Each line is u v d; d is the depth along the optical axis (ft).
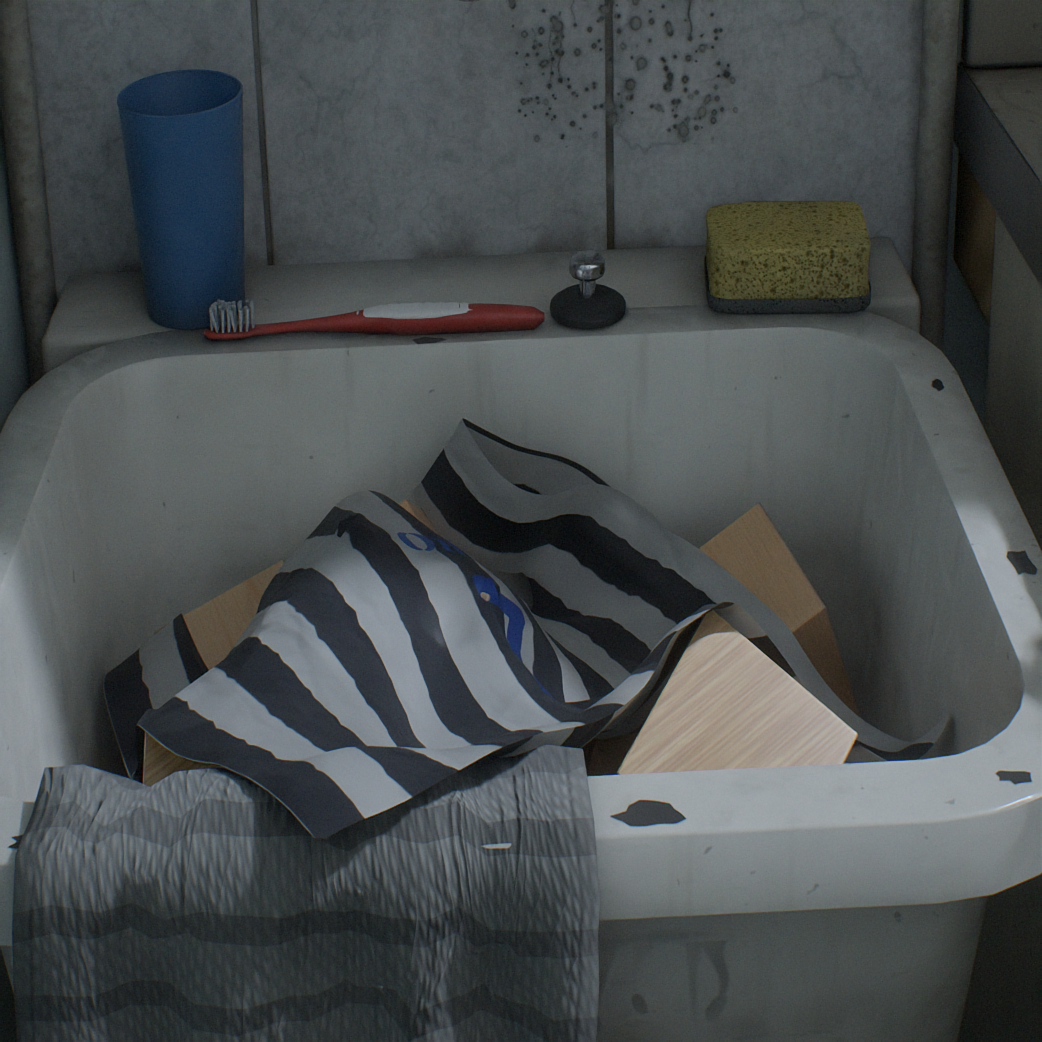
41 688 2.864
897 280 3.500
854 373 3.314
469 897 2.256
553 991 2.268
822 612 3.090
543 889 2.228
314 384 3.355
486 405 3.370
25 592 2.838
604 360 3.356
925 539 2.967
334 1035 2.317
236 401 3.359
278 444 3.377
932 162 3.559
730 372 3.365
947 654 2.816
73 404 3.211
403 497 3.403
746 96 3.589
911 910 2.424
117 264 3.660
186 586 3.421
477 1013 2.324
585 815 2.222
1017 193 3.224
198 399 3.357
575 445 3.389
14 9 3.433
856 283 3.376
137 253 3.655
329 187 3.624
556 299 3.423
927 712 2.904
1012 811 2.265
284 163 3.607
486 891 2.250
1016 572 2.678
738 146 3.619
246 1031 2.266
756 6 3.538
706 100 3.585
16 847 2.259
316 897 2.227
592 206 3.648
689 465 3.401
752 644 2.604
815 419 3.370
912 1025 2.510
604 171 3.628
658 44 3.555
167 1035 2.314
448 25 3.534
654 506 3.416
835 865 2.261
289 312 3.476
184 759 2.585
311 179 3.618
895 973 2.463
